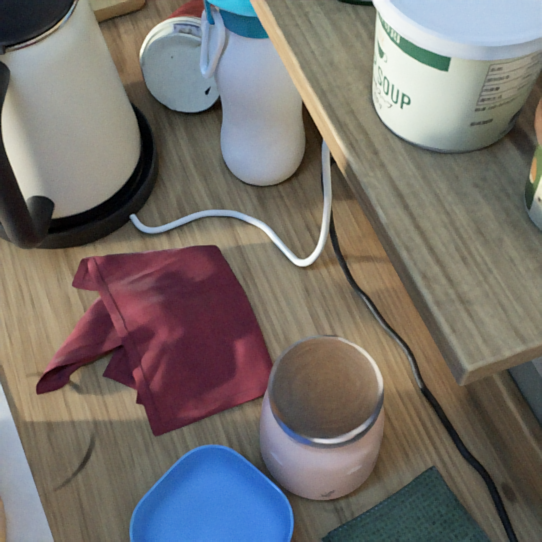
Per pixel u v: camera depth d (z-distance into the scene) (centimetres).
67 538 62.2
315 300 72.1
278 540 60.6
